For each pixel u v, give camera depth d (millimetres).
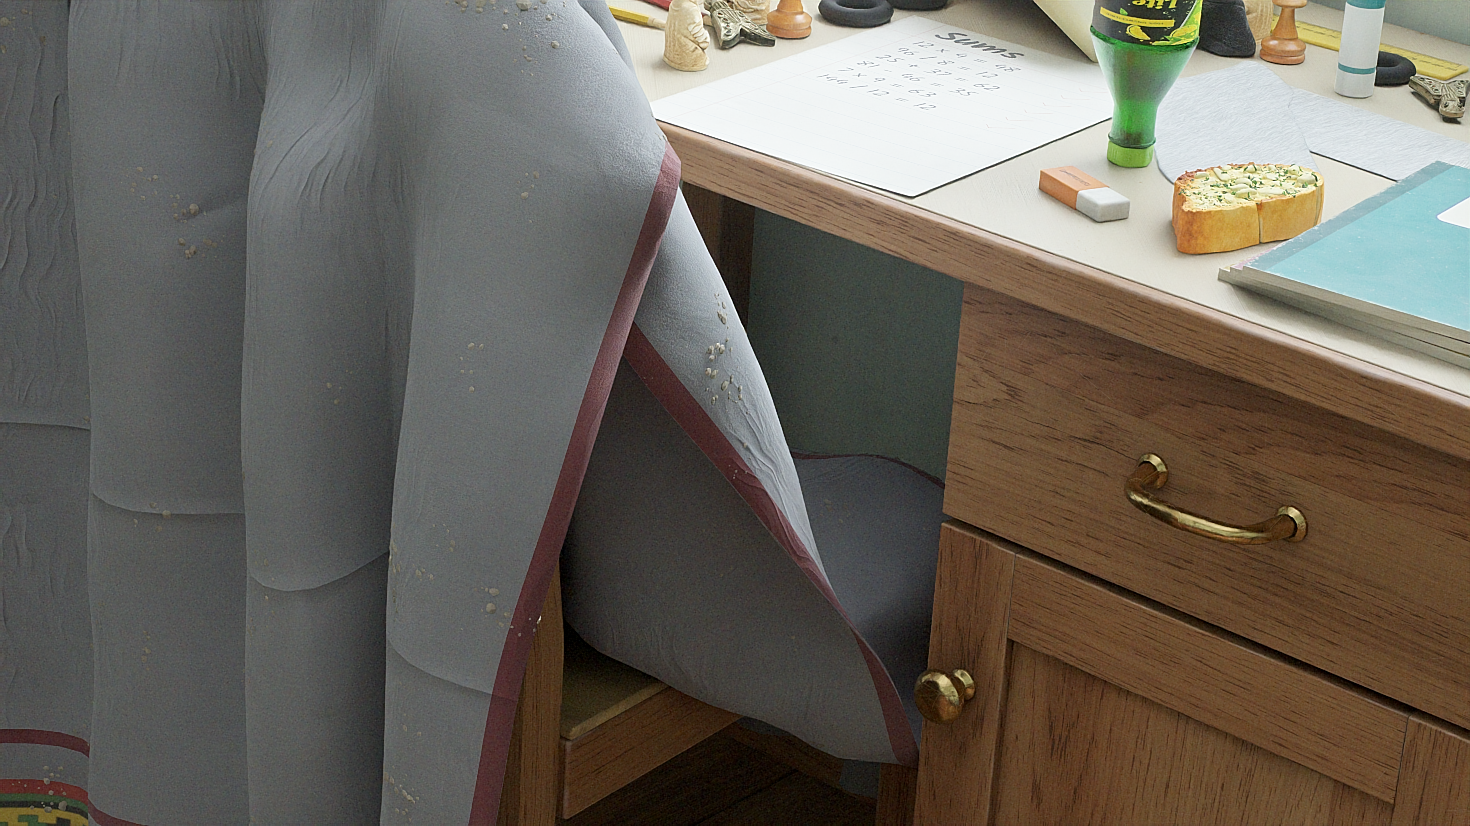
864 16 2148
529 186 1605
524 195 1605
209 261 1801
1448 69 2136
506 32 1601
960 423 1885
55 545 1986
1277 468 1744
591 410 1642
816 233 2659
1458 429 1631
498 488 1649
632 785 2715
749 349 1747
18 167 1891
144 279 1798
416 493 1673
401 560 1693
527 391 1633
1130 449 1807
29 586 1995
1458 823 1727
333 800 1829
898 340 2631
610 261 1626
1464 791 1719
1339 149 1973
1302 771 1797
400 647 1705
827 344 2684
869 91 2029
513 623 1677
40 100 1878
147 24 1752
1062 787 1918
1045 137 1963
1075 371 1818
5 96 1873
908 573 2084
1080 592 1859
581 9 1621
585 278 1625
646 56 2069
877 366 2653
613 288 1634
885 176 1883
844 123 1969
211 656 1902
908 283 2607
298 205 1683
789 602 1897
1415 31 2223
